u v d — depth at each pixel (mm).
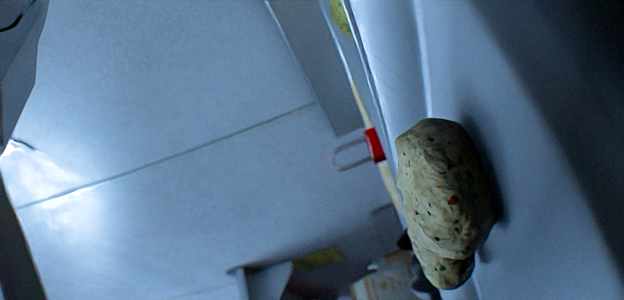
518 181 123
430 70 209
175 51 821
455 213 149
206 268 1767
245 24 794
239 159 1127
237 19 783
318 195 1367
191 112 958
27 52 136
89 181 1123
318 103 948
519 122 108
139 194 1202
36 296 76
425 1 169
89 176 1105
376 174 1325
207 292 2073
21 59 131
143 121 961
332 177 1286
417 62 214
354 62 538
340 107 970
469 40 131
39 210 1220
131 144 1019
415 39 200
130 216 1301
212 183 1204
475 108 150
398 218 1632
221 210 1343
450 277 214
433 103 231
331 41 811
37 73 821
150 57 824
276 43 838
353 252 1937
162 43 803
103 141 999
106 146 1015
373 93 302
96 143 1002
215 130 1018
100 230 1357
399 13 189
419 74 222
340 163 1227
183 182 1179
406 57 213
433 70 202
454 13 137
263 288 1818
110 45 792
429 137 165
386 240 1831
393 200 822
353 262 2079
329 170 1248
